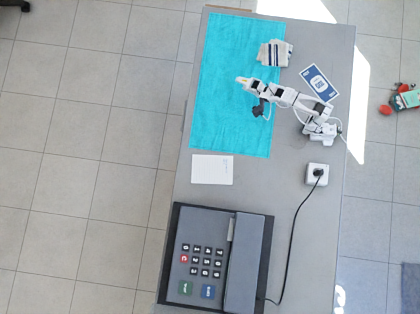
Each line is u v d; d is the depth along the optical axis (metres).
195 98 1.772
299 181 1.697
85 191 2.657
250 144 1.729
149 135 2.728
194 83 1.786
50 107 2.773
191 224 1.526
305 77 1.787
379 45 2.843
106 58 2.840
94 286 2.539
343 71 1.792
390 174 2.663
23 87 2.803
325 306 1.599
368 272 2.543
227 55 1.810
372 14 2.890
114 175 2.676
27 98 2.787
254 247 1.459
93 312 2.509
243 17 1.846
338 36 1.825
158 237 2.595
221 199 1.685
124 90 2.792
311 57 1.806
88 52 2.850
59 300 2.524
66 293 2.532
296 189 1.691
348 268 2.548
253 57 1.807
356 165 2.677
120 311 2.508
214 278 1.487
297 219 1.666
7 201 2.648
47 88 2.800
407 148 2.697
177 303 1.510
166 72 2.816
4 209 2.638
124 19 2.898
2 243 2.595
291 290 1.612
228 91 1.777
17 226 2.616
